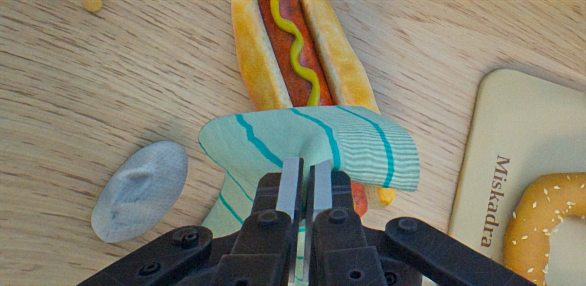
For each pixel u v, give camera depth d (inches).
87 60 10.96
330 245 4.71
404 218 5.20
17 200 10.04
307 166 6.40
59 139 10.42
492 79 13.28
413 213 12.04
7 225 9.93
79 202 10.22
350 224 5.09
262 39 10.59
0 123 10.30
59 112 10.55
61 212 10.12
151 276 4.11
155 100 11.11
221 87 11.60
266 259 4.11
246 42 10.66
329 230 4.95
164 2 11.78
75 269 9.96
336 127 7.41
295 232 5.36
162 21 11.64
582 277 12.34
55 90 10.65
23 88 10.53
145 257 4.32
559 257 12.32
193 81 11.46
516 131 12.97
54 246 9.98
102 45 11.13
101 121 10.70
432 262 4.61
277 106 10.24
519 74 13.56
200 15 11.93
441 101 13.08
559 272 12.21
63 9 11.13
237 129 7.81
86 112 10.67
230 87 11.66
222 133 7.76
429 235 5.04
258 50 10.49
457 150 12.82
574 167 13.16
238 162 7.38
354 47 12.81
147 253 4.37
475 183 12.28
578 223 12.73
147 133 10.88
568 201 11.67
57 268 9.91
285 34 10.70
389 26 13.27
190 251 4.42
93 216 9.84
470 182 12.27
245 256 4.13
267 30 10.87
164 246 4.47
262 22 10.92
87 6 11.11
